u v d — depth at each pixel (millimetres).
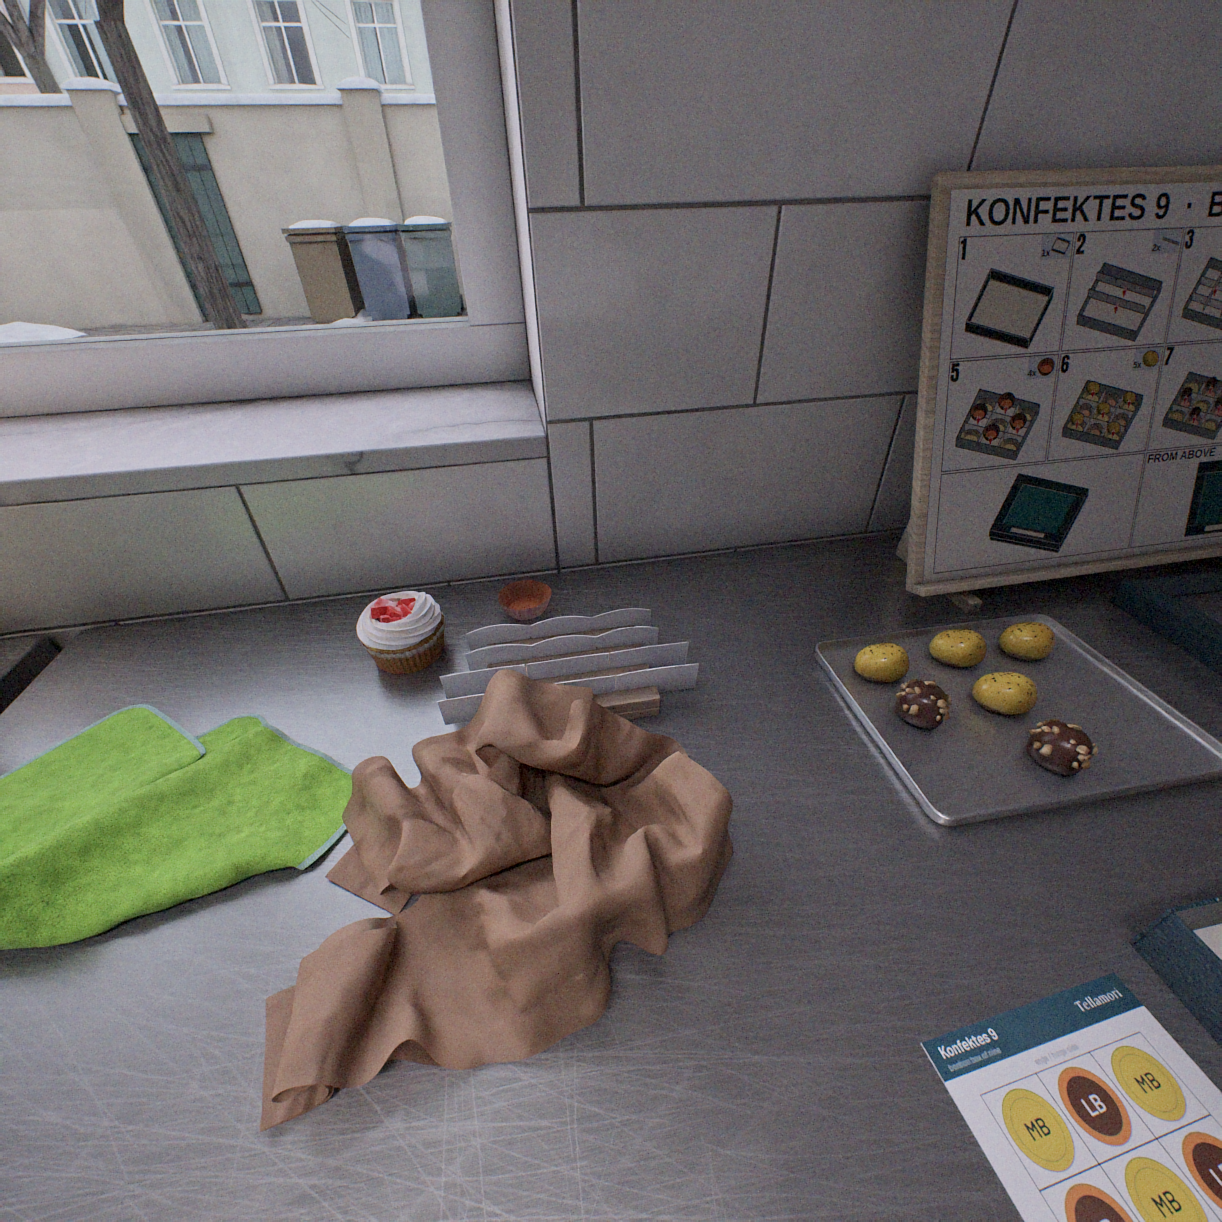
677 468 518
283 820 327
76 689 432
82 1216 203
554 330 431
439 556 525
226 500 460
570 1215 200
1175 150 438
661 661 416
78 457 459
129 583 486
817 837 316
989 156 417
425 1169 210
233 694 423
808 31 357
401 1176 209
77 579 476
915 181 417
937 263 415
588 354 446
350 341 576
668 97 364
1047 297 434
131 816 309
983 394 446
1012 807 318
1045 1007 247
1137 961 261
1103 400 465
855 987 256
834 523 587
